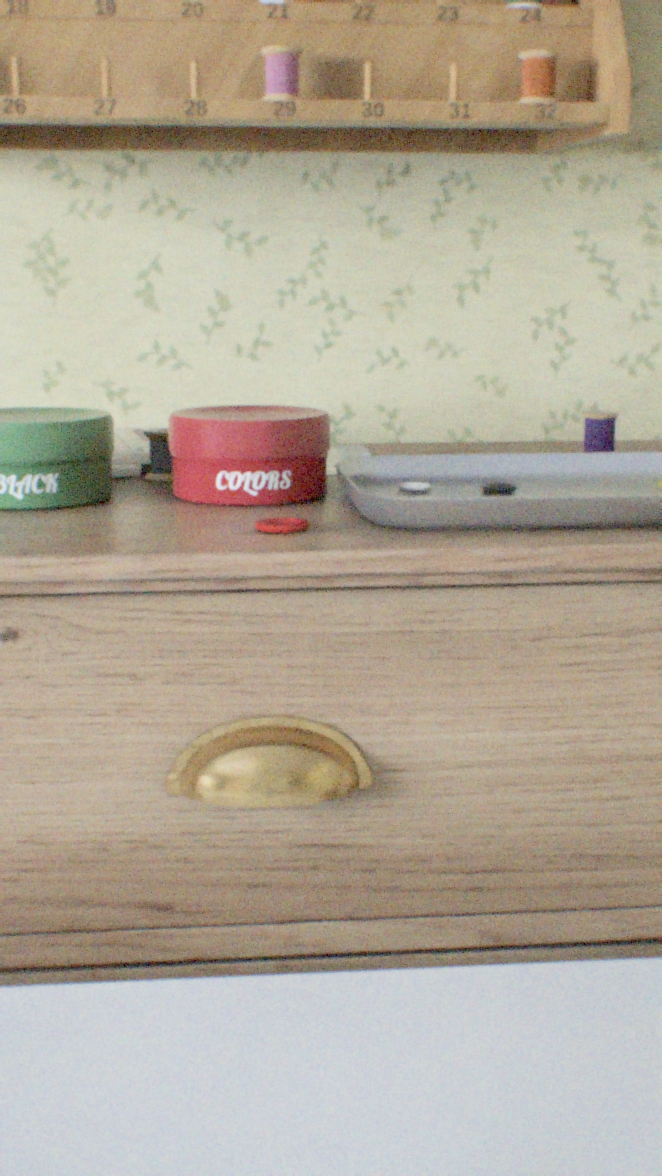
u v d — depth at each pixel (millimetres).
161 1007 670
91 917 771
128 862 767
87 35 928
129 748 754
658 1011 667
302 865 777
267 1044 639
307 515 820
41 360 1112
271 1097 598
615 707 776
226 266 1111
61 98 890
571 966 709
